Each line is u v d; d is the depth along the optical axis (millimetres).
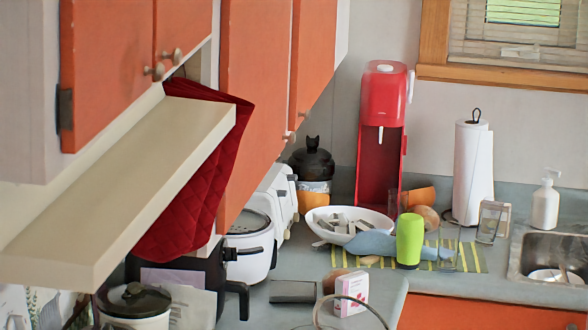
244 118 2515
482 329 3727
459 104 4136
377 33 4121
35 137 1721
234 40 2590
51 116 1732
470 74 4067
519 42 4191
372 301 3535
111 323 2959
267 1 2848
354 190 4257
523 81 4043
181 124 2347
